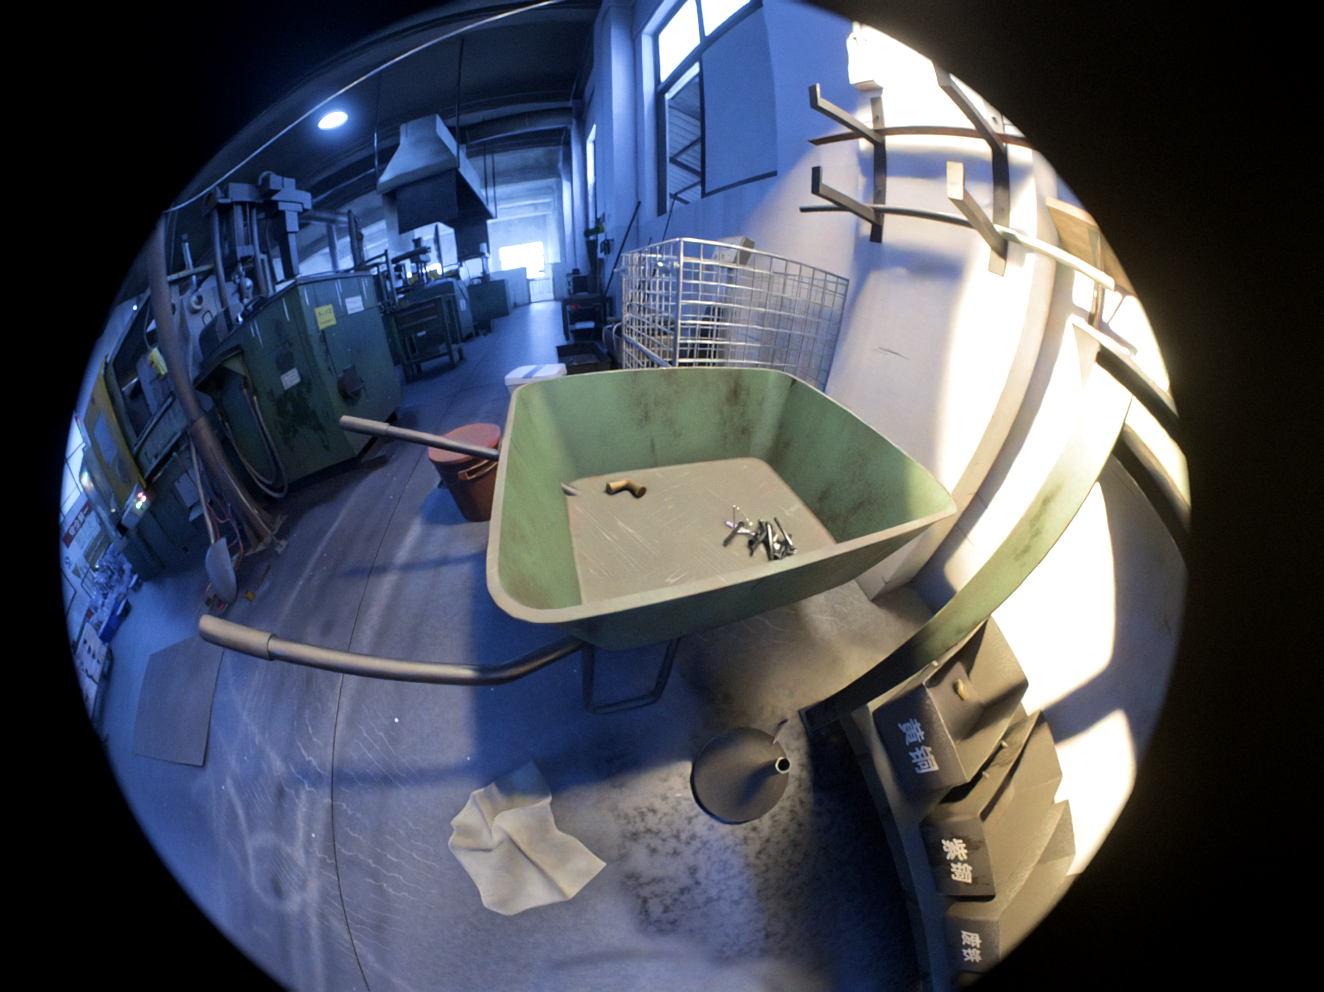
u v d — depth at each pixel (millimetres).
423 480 1235
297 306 639
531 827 419
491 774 500
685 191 3393
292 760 392
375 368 1417
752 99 452
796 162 544
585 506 651
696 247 1540
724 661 684
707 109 731
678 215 1558
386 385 1576
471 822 404
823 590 466
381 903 217
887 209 280
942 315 335
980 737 257
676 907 309
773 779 414
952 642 240
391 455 1421
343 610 755
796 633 721
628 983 173
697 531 595
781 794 434
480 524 1021
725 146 887
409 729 543
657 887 344
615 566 540
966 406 367
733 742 503
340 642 676
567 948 237
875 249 403
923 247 281
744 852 381
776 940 215
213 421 703
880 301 477
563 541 519
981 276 193
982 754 206
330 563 892
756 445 762
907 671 311
